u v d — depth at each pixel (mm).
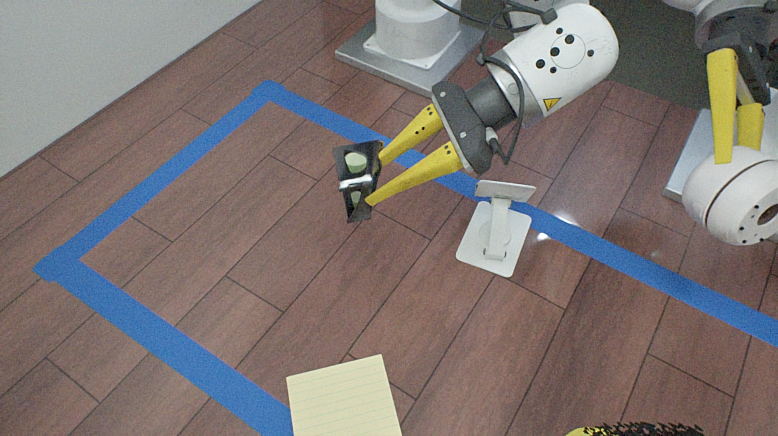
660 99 844
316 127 808
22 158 762
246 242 679
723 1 528
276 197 725
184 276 649
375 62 876
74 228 694
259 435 536
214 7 933
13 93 712
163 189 734
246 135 798
